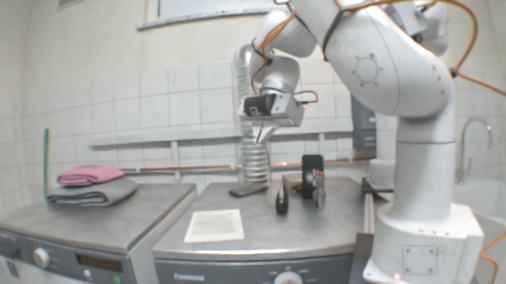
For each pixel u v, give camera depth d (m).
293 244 0.407
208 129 0.968
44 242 0.415
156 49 0.986
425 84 0.161
